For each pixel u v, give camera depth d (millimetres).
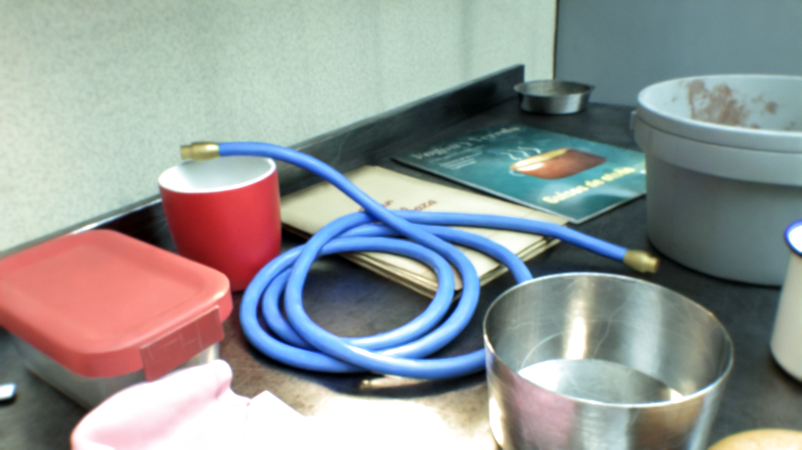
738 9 981
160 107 573
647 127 492
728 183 450
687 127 451
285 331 433
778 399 363
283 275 505
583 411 282
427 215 569
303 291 504
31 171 497
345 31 740
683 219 491
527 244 532
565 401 284
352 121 783
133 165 564
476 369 392
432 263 489
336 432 341
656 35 1065
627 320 383
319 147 711
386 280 513
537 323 390
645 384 376
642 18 1069
